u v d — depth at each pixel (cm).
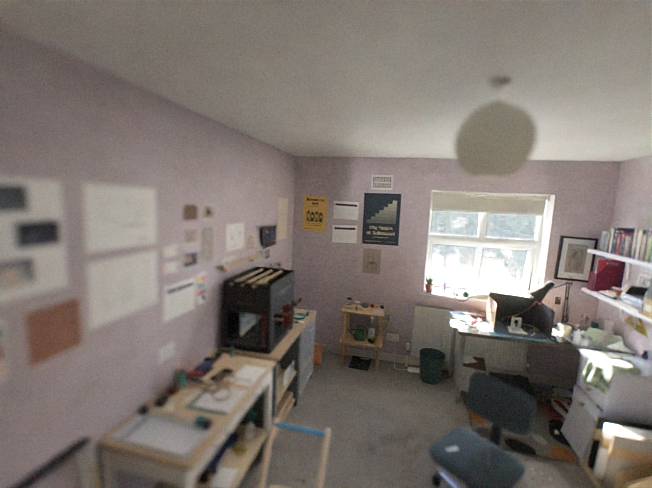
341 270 403.0
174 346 202.7
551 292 352.2
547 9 85.7
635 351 285.6
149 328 182.0
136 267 169.5
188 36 109.6
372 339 388.3
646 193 286.9
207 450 156.9
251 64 130.5
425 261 378.8
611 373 239.1
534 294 309.3
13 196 113.2
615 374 240.0
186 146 201.2
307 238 408.4
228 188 253.1
